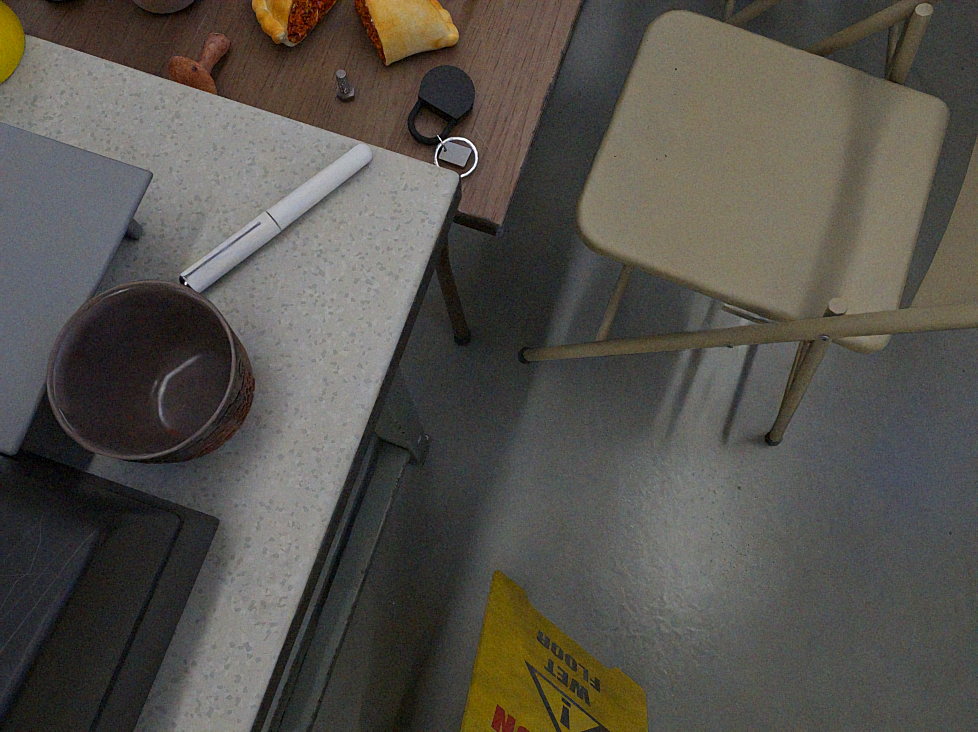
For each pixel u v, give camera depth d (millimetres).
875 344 809
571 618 1155
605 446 1221
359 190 384
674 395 1245
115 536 236
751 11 1142
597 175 847
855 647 1156
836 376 1261
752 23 1425
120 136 387
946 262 648
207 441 295
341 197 382
